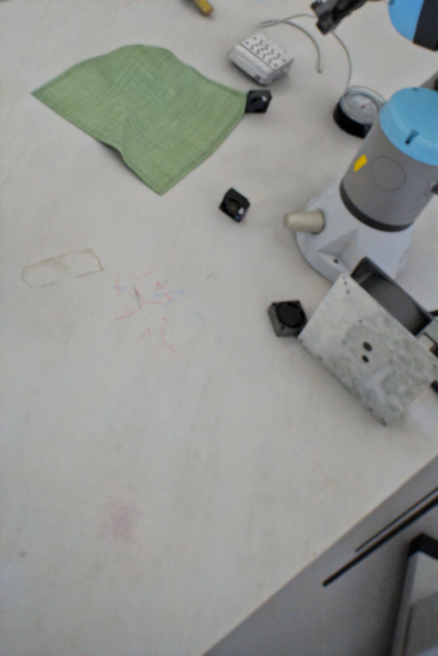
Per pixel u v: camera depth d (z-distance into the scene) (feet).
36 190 2.808
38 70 3.194
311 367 2.623
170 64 3.251
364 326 2.413
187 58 3.470
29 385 2.344
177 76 3.252
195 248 2.818
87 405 2.349
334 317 2.492
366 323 2.400
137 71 3.226
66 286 2.589
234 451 2.370
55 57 3.267
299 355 2.641
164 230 2.835
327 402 2.554
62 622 1.974
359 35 3.903
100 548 2.105
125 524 2.160
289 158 3.228
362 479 2.415
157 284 2.680
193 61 3.467
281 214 3.023
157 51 3.249
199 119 3.237
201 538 2.186
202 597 2.090
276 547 2.221
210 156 3.125
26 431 2.255
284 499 2.314
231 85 3.428
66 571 2.050
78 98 3.141
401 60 3.857
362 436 2.507
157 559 2.123
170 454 2.316
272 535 2.239
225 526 2.223
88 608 2.008
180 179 3.003
